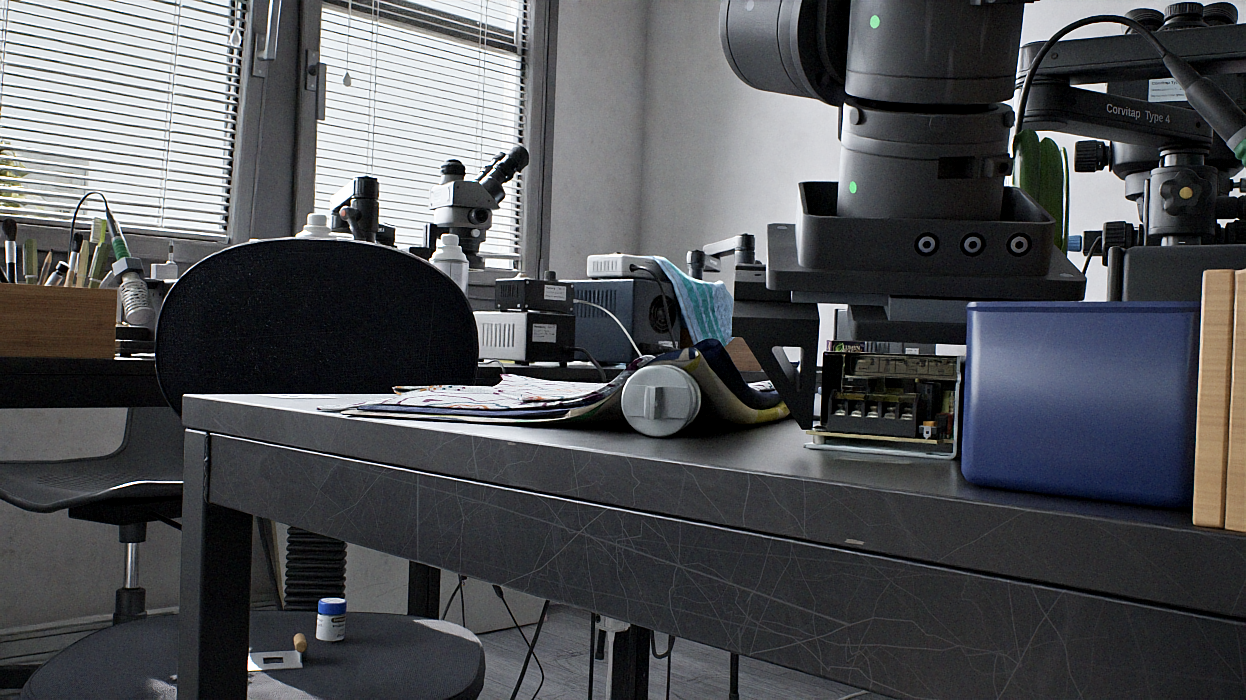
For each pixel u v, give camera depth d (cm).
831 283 38.4
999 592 28.7
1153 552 25.7
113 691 96.1
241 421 58.7
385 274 131.5
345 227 199.9
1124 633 26.4
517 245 331.6
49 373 129.1
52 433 243.8
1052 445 30.0
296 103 281.0
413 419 50.8
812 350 41.9
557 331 194.0
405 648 112.5
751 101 332.9
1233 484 24.9
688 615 36.3
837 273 38.2
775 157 326.0
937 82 36.4
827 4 39.5
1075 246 115.0
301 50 279.5
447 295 132.5
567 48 341.8
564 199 342.9
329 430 52.2
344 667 105.1
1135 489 28.5
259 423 57.2
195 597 62.5
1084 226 260.5
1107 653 26.7
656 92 361.2
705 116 345.9
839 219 38.0
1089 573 26.7
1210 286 25.4
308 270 130.4
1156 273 62.8
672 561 36.9
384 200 298.7
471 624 299.8
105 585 252.5
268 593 279.5
